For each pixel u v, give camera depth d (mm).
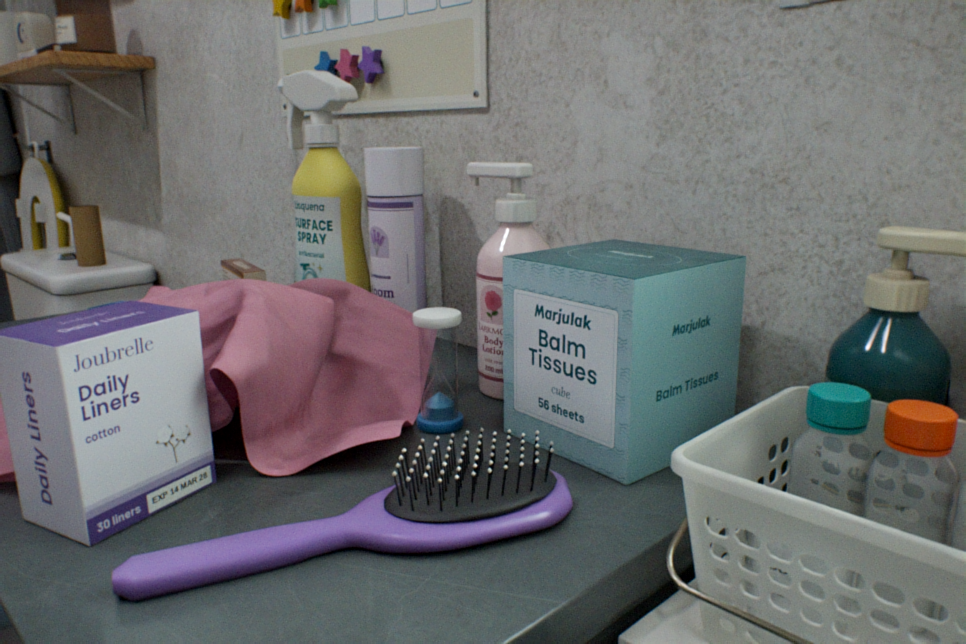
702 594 340
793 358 509
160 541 394
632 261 470
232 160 1045
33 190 1660
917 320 412
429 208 756
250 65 962
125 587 340
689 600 389
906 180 439
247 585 355
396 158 669
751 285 521
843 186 465
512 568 365
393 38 742
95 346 380
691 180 540
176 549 361
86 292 1230
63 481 387
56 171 1654
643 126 560
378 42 760
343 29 799
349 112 818
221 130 1052
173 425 427
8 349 385
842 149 462
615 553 376
